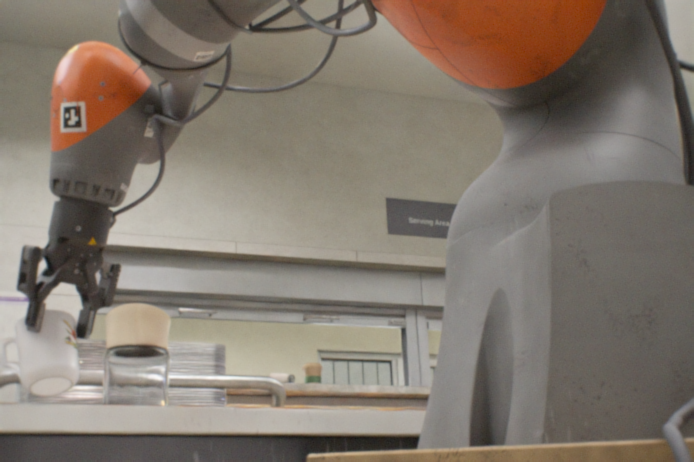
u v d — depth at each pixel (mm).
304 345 7737
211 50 1146
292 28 1116
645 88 700
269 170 4725
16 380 1582
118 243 4348
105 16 4339
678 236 545
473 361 596
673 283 536
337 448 917
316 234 4693
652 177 629
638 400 513
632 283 535
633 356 521
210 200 4567
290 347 7692
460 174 5094
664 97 706
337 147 4898
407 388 4272
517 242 606
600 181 614
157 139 1240
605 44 694
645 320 528
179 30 1109
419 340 4874
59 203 1231
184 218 4493
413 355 4835
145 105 1246
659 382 516
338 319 4696
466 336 613
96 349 1795
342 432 913
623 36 699
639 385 516
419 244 4866
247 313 4611
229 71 1244
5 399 3964
